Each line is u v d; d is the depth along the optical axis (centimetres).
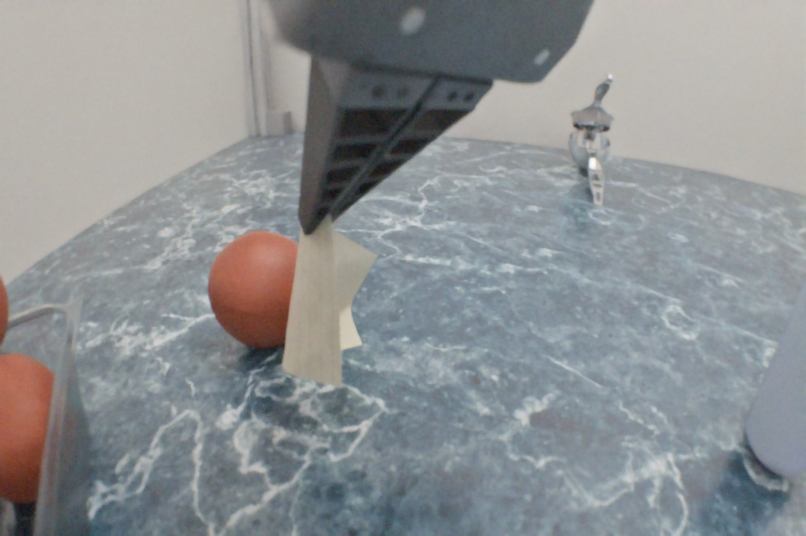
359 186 18.4
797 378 13.9
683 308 28.8
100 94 40.5
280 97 75.9
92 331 25.5
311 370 20.6
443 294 30.5
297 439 19.5
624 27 59.1
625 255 36.1
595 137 60.1
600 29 60.2
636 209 46.2
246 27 67.8
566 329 27.0
